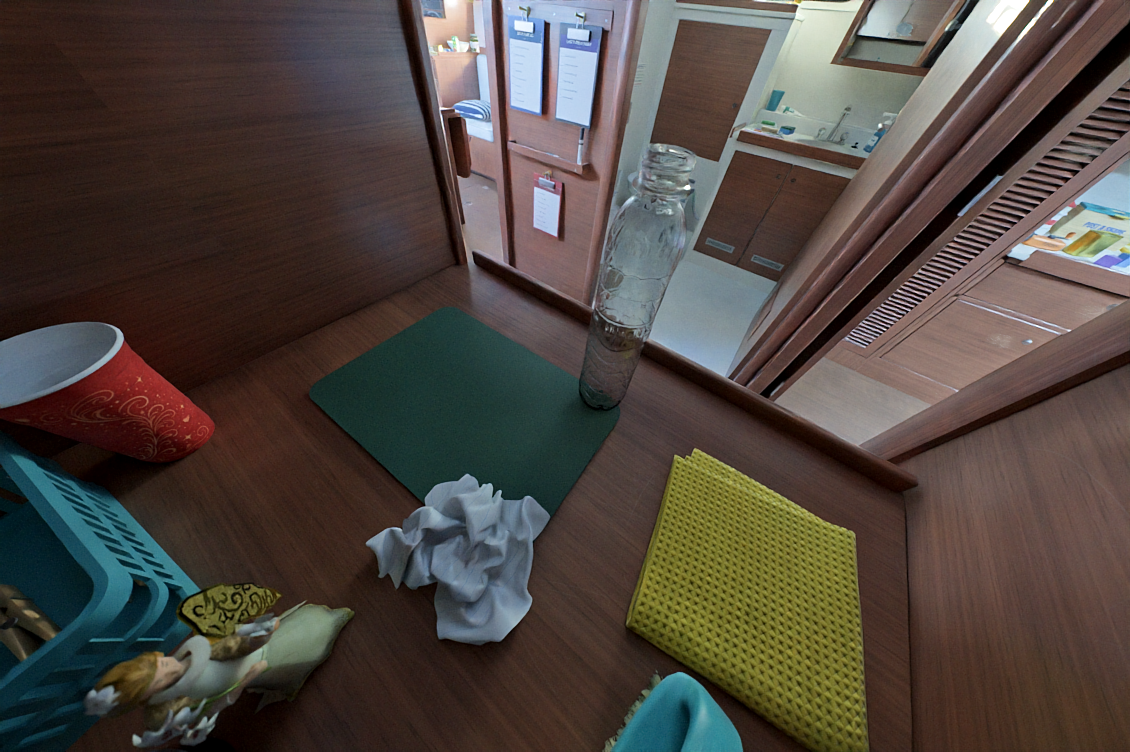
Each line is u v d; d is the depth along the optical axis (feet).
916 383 5.230
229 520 0.797
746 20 5.552
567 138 3.879
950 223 2.363
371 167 1.130
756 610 0.731
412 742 0.584
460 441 0.979
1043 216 3.553
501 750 0.586
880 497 0.984
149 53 0.683
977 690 0.600
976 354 4.572
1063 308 3.850
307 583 0.726
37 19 0.579
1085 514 0.604
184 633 0.646
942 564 0.784
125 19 0.644
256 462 0.897
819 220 5.856
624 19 2.889
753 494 0.915
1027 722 0.524
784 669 0.666
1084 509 0.609
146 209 0.784
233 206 0.903
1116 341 0.684
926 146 2.441
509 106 4.095
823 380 5.460
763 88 5.918
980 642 0.635
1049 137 1.911
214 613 0.462
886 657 0.724
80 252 0.740
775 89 6.618
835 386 5.387
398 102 1.096
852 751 0.595
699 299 6.779
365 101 1.022
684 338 5.878
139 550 0.674
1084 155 3.372
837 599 0.756
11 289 0.694
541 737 0.601
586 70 3.262
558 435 1.022
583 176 4.048
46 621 0.631
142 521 0.780
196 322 0.965
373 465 0.919
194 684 0.392
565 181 4.249
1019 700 0.546
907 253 2.764
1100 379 0.707
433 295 1.471
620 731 0.604
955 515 0.824
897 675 0.704
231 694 0.428
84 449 0.882
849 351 5.552
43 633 0.606
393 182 1.216
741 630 0.704
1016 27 1.967
